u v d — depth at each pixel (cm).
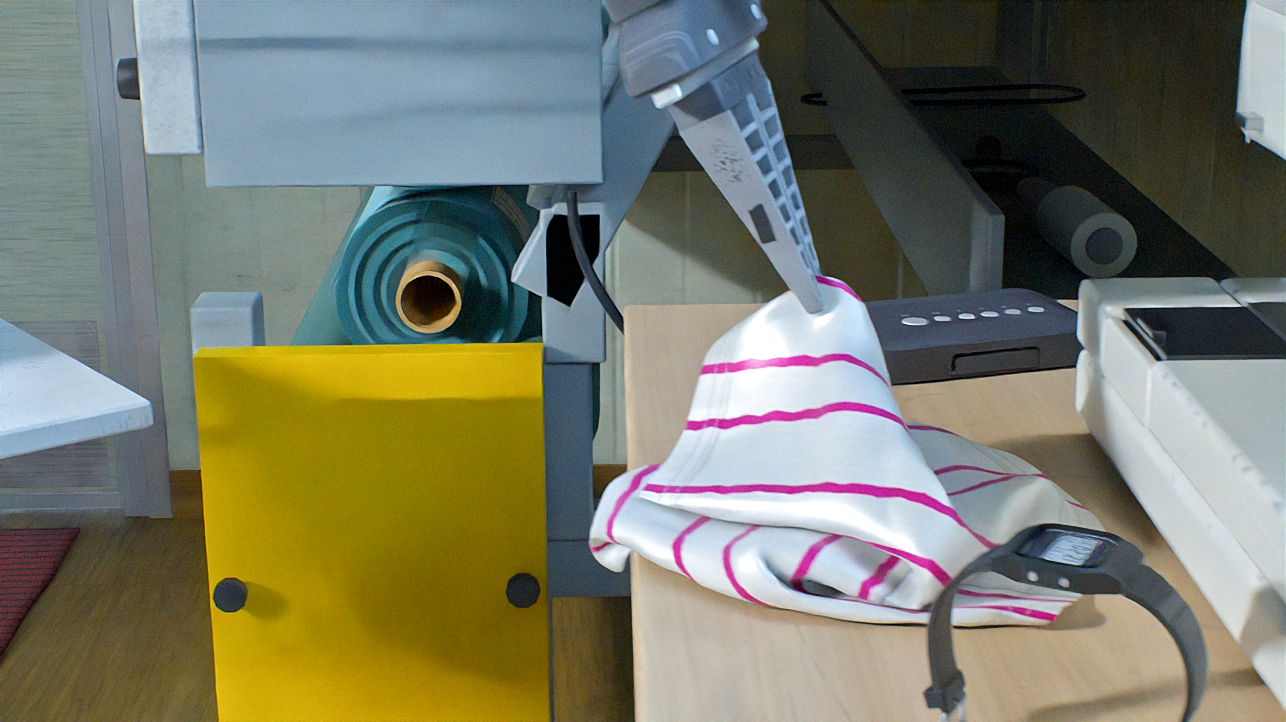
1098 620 71.0
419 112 123.9
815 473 74.0
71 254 279.5
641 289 280.1
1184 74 207.8
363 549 131.7
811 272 78.1
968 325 98.8
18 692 236.1
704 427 79.6
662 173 275.5
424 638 133.6
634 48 72.2
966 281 143.8
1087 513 79.8
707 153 75.1
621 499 78.3
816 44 244.6
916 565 70.3
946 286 152.3
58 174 276.4
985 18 270.4
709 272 279.6
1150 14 220.5
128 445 285.0
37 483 288.4
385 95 123.5
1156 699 65.2
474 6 122.1
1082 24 252.1
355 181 125.0
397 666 134.1
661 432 90.3
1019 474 81.7
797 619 71.2
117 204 275.3
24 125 274.4
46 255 279.5
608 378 283.6
